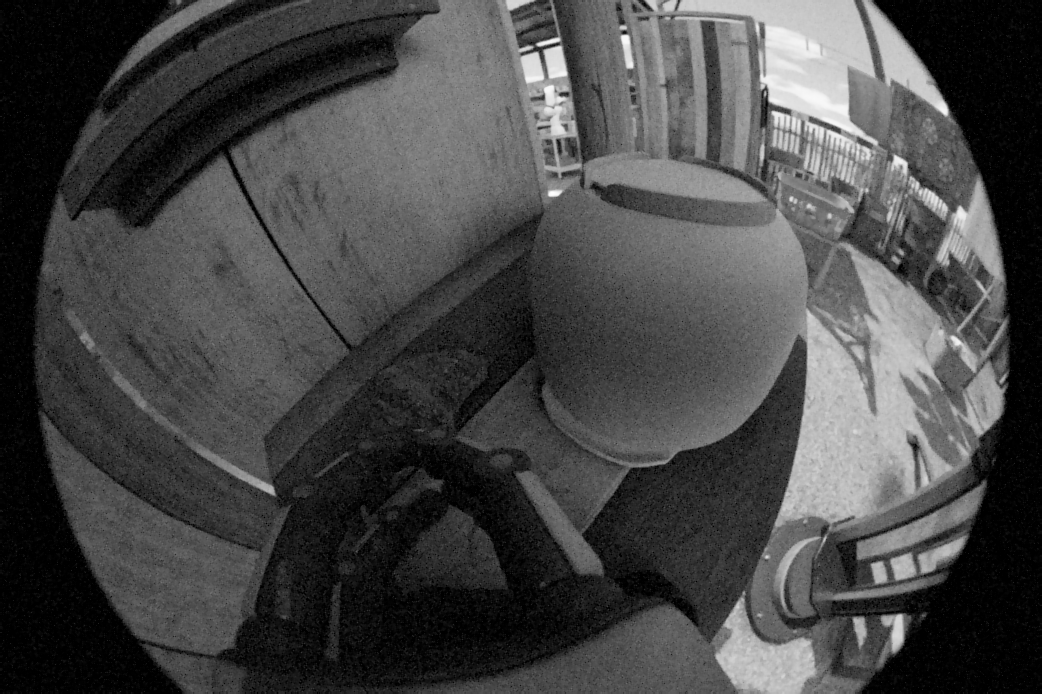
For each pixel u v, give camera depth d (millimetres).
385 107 210
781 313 89
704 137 1783
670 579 107
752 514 115
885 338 738
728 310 92
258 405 228
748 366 102
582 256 125
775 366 107
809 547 367
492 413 216
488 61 253
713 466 148
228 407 194
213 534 108
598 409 161
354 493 69
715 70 1201
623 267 110
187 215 105
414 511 102
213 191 119
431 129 263
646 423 144
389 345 299
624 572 119
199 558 69
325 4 57
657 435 148
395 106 217
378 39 139
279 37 55
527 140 373
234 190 137
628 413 147
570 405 189
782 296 87
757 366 102
